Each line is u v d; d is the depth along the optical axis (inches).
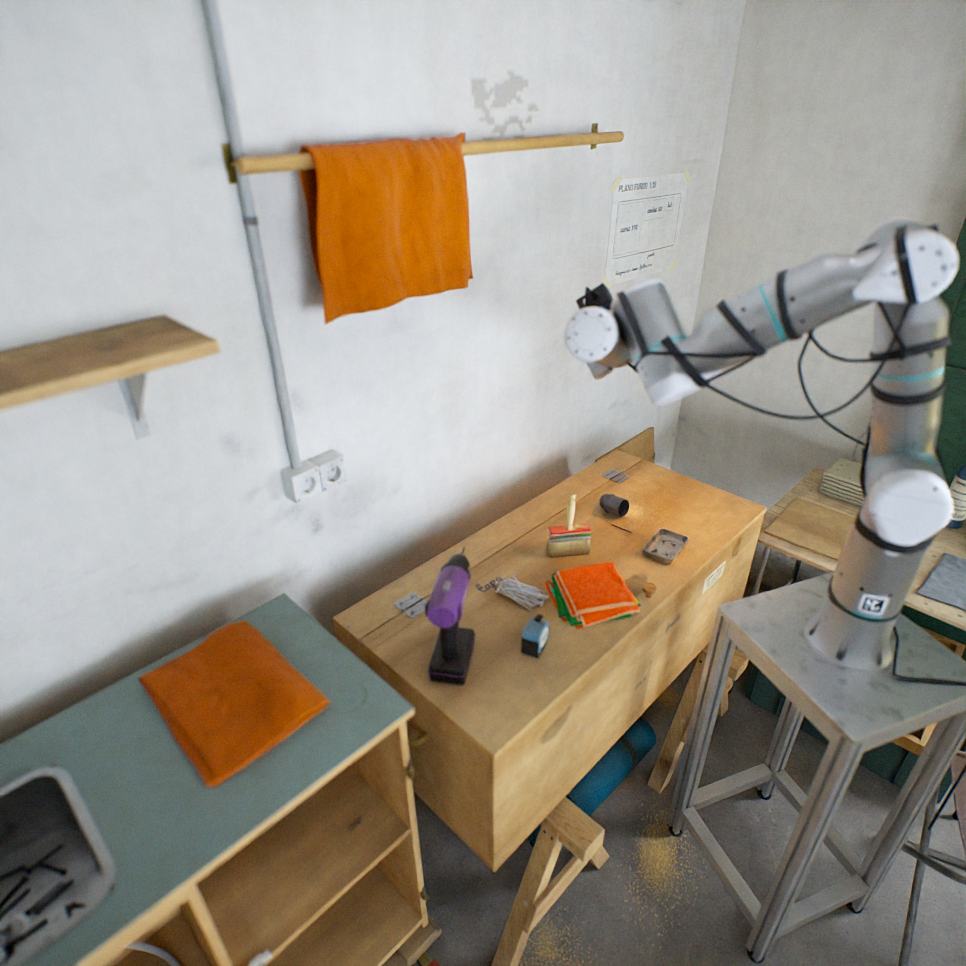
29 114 34.33
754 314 40.64
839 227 79.56
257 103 42.28
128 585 47.88
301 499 54.20
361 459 59.86
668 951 62.15
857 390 85.16
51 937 32.02
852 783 77.07
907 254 35.96
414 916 58.40
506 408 72.64
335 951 56.07
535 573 61.07
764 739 82.45
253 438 50.96
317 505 58.07
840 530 74.24
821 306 39.09
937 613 62.60
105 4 34.95
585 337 45.55
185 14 37.70
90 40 35.04
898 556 44.35
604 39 62.87
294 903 46.47
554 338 74.35
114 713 43.78
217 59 39.08
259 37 40.95
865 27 70.60
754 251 87.80
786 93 78.19
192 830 36.70
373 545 65.15
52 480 41.58
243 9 39.75
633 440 96.27
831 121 76.03
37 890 38.45
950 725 50.81
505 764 46.16
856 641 48.68
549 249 68.17
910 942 60.60
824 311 39.29
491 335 66.50
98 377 34.14
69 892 38.33
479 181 58.04
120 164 38.06
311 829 51.17
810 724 81.88
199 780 39.39
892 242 36.94
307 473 53.67
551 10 56.92
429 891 67.07
